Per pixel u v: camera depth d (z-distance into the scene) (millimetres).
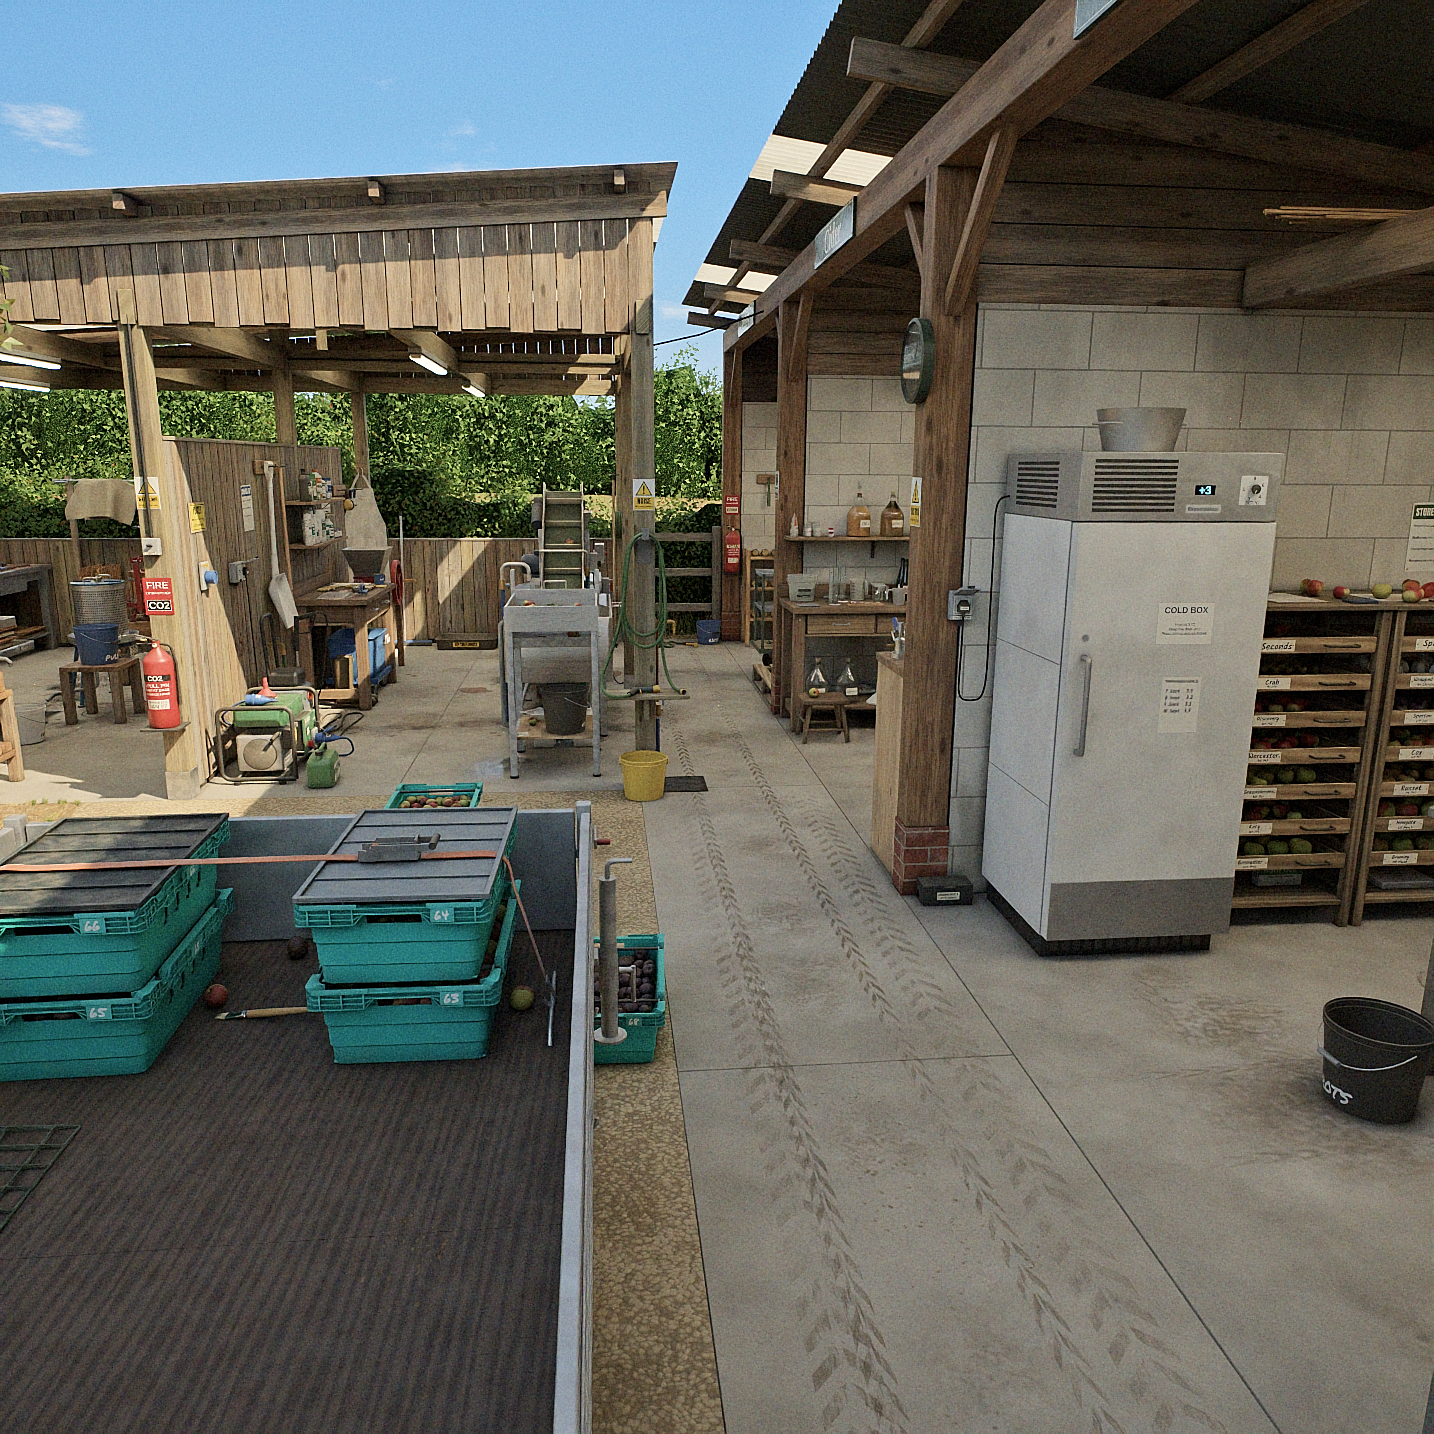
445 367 7724
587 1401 1300
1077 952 4322
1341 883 4580
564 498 9174
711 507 12464
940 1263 2649
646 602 6274
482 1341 1632
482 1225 1881
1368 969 4218
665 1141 3121
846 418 8004
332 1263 1789
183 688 6165
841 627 7768
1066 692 3984
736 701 8919
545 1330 1654
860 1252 2684
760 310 8840
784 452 8009
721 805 6196
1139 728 4044
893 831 5089
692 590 12479
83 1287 1734
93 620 8534
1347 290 4524
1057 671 4044
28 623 11218
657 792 6283
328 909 2255
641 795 6252
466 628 11685
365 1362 1593
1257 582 3963
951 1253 2683
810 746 7508
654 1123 3206
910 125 5110
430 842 2461
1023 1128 3191
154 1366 1584
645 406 6031
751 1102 3313
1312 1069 3514
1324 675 4352
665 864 5278
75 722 8011
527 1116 2195
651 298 5909
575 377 11333
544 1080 2323
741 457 11607
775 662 8363
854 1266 2637
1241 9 3567
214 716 6657
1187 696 4034
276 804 6166
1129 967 4222
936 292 4341
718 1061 3539
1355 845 4526
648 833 5719
